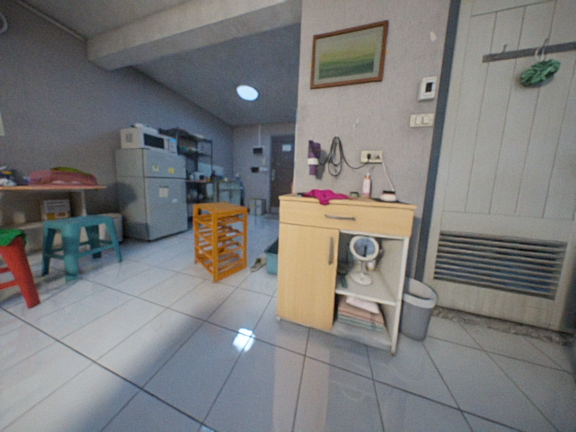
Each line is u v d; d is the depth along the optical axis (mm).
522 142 860
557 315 878
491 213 923
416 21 868
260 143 3871
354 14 948
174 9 1306
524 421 534
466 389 613
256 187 4010
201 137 2812
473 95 899
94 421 494
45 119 1448
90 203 1752
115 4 1306
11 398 537
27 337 739
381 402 566
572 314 861
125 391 567
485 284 965
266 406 544
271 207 3942
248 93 2406
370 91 960
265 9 1110
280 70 1986
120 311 903
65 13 1395
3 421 487
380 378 637
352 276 872
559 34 788
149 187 1814
